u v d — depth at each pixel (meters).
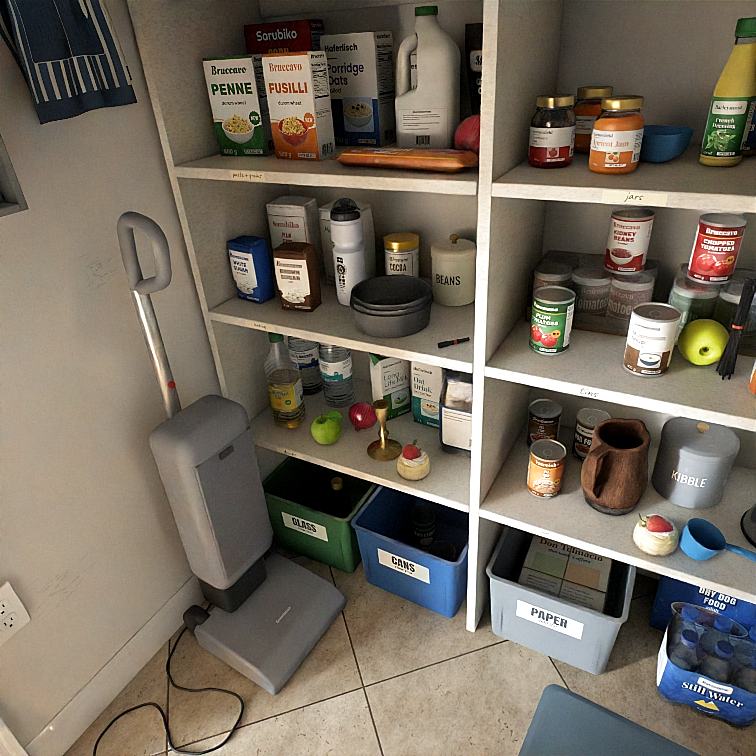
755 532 1.106
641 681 1.337
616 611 1.423
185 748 1.272
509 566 1.532
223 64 1.144
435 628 1.489
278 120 1.134
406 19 1.187
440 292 1.286
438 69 1.012
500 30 0.792
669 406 0.921
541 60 0.990
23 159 0.965
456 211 1.338
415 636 1.473
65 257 1.064
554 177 0.887
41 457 1.102
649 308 0.977
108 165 1.103
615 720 1.263
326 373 1.557
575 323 1.149
